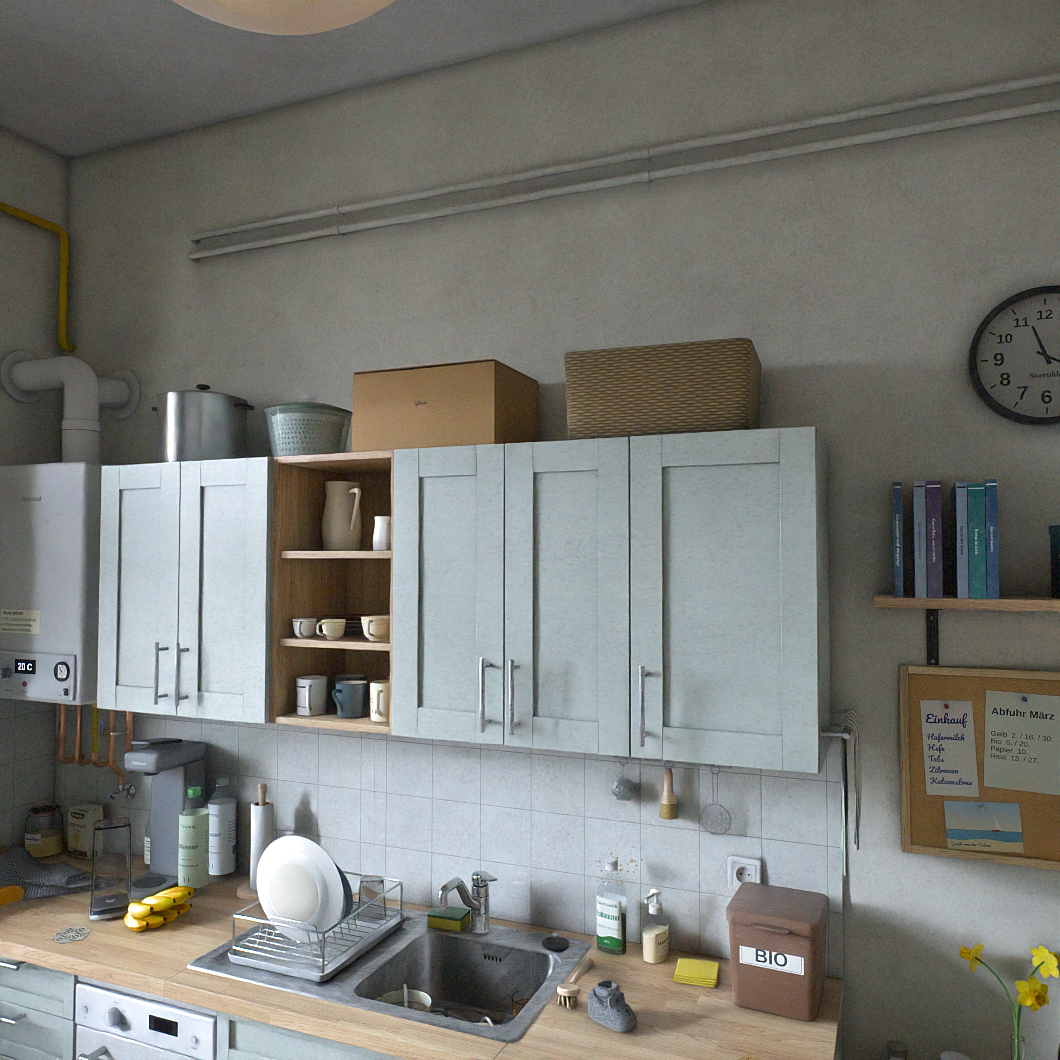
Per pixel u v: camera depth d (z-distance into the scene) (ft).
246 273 9.042
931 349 6.503
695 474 6.062
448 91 8.181
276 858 6.989
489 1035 5.766
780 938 6.022
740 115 7.112
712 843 6.981
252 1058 6.362
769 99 7.026
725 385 6.081
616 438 6.265
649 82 7.422
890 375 6.607
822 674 5.994
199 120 9.214
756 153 6.908
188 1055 6.588
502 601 6.570
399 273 8.323
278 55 8.028
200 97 8.757
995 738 6.228
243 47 7.904
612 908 6.965
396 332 8.315
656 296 7.336
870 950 6.530
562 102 7.727
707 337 7.157
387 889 8.122
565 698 6.378
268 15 2.915
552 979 6.551
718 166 7.035
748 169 7.073
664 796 7.002
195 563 7.739
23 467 8.704
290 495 7.645
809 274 6.861
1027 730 6.152
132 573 8.060
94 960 6.869
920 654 6.464
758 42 7.075
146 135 9.540
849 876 6.603
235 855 8.657
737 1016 6.036
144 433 9.517
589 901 7.362
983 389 6.250
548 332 7.706
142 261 9.612
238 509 7.605
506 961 7.125
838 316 6.767
